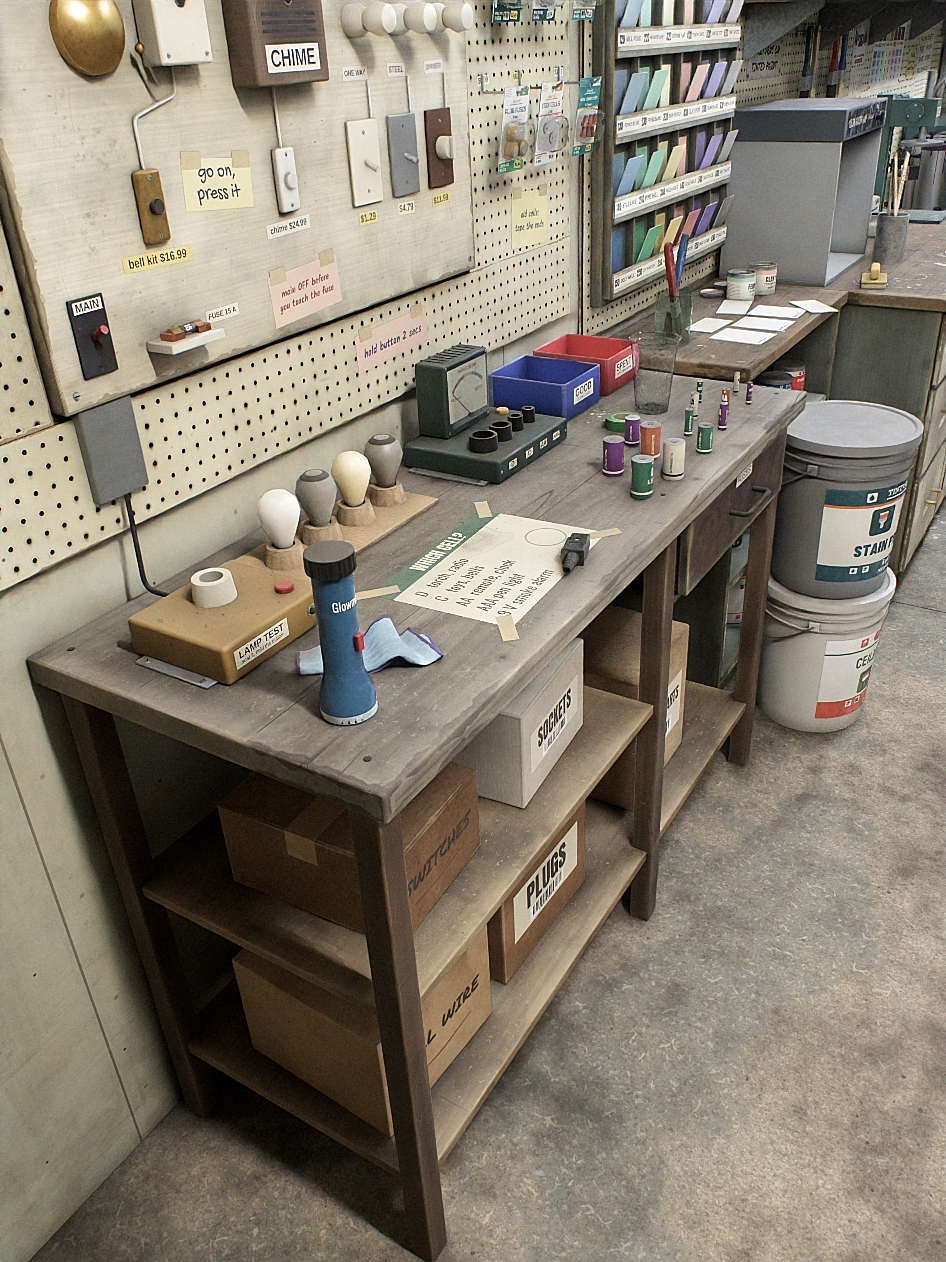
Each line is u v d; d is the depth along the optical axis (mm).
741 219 2792
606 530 1481
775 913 2018
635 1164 1584
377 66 1487
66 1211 1539
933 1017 1791
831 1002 1828
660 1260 1457
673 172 2387
